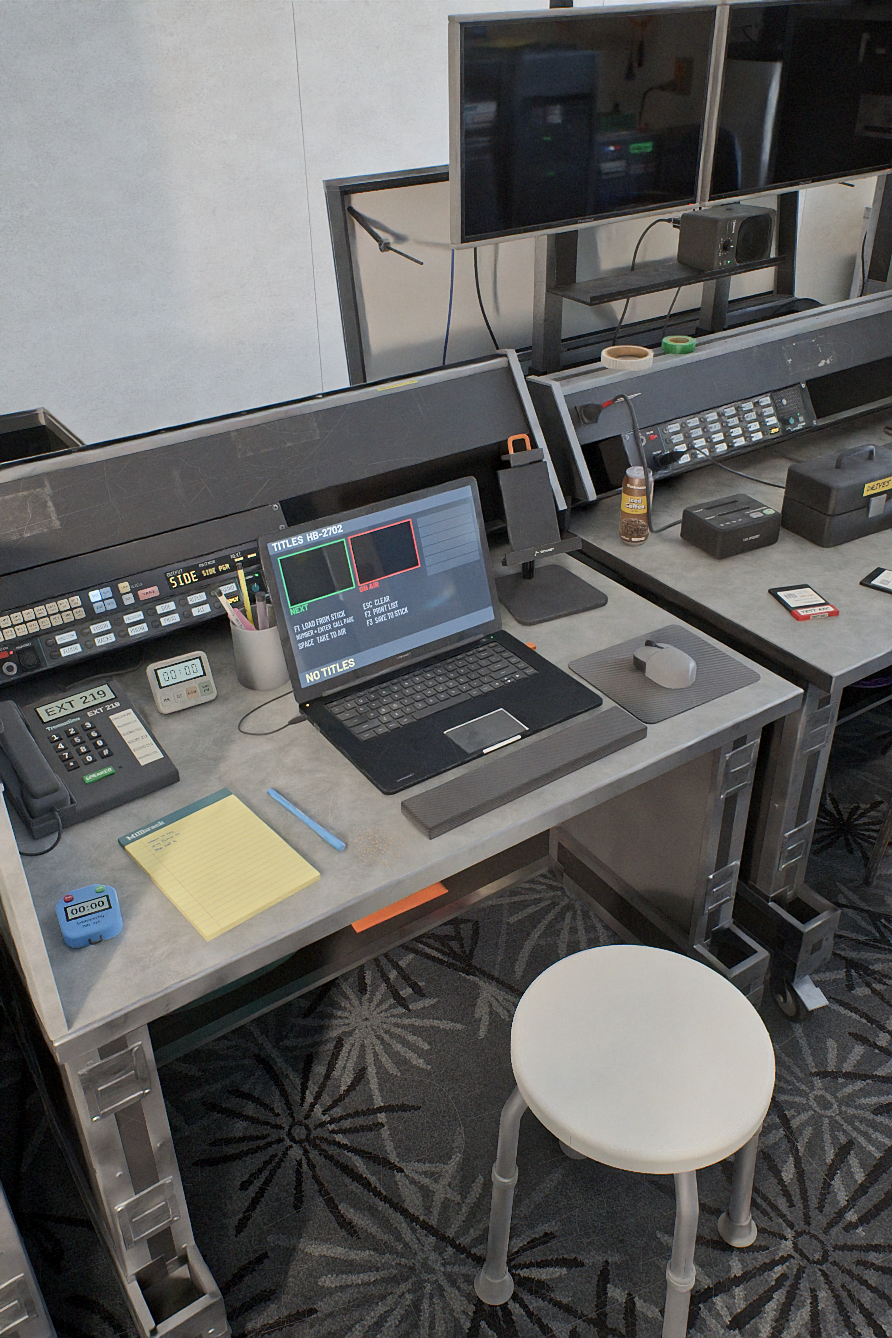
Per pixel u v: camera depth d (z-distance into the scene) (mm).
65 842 1365
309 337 3868
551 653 1713
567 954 2197
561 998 1500
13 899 1018
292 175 3590
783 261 2694
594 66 2170
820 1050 2003
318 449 1764
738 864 1828
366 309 2536
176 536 1643
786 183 2585
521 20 2042
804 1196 1774
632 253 2901
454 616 1699
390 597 1636
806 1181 1795
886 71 2614
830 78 2524
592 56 2158
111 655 1727
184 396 3706
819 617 1788
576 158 2238
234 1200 1780
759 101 2435
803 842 1921
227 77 3354
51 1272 1692
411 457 1839
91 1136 1270
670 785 1807
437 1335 1606
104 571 1591
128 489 1621
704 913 1839
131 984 1176
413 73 3671
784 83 2454
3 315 3290
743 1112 1353
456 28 1979
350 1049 2016
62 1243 1729
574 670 1666
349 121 3619
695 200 2456
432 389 1869
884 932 2237
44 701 1509
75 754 1448
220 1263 1697
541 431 1946
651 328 2944
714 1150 1317
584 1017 1473
